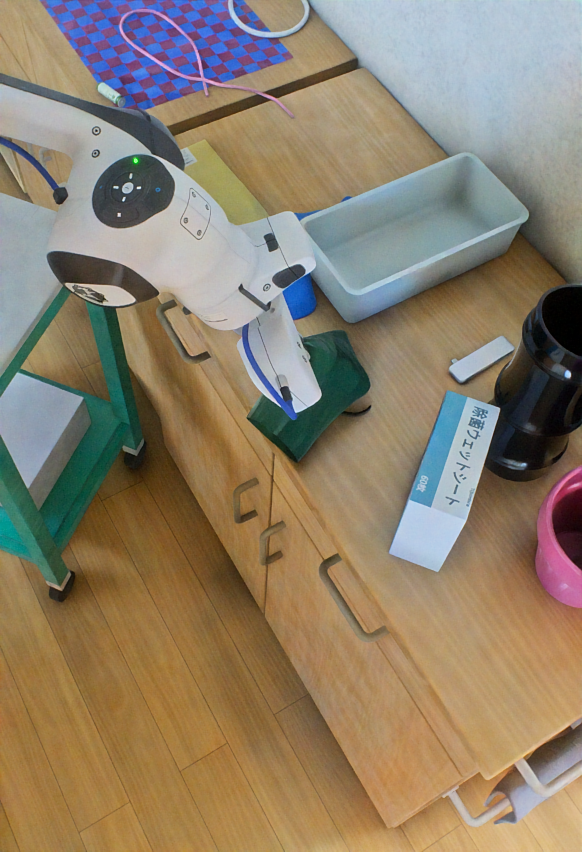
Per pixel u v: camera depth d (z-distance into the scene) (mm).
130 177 682
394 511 978
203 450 1586
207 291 754
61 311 2232
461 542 962
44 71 1503
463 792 1682
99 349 1612
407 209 1192
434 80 1236
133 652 1792
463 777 1040
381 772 1421
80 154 773
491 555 956
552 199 1123
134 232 674
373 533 963
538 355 821
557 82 1027
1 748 1686
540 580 937
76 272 744
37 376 1883
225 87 1334
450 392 896
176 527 1939
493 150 1186
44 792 1649
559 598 921
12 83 736
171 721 1726
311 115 1309
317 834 1633
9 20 1580
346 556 954
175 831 1625
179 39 1387
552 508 885
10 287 1288
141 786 1662
